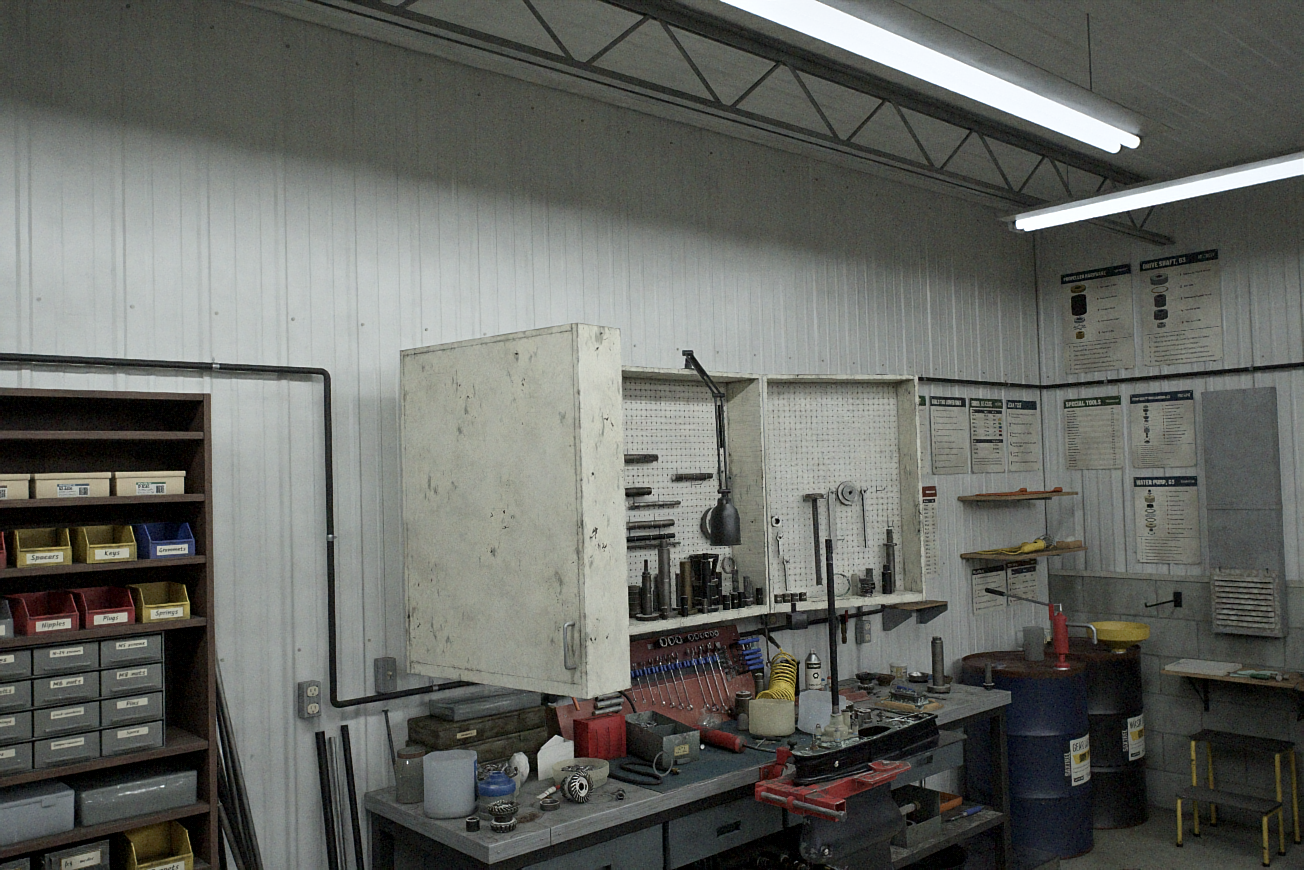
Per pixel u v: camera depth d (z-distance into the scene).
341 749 3.298
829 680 4.702
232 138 3.158
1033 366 6.202
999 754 4.493
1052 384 6.141
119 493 2.688
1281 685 4.999
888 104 4.259
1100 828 5.417
